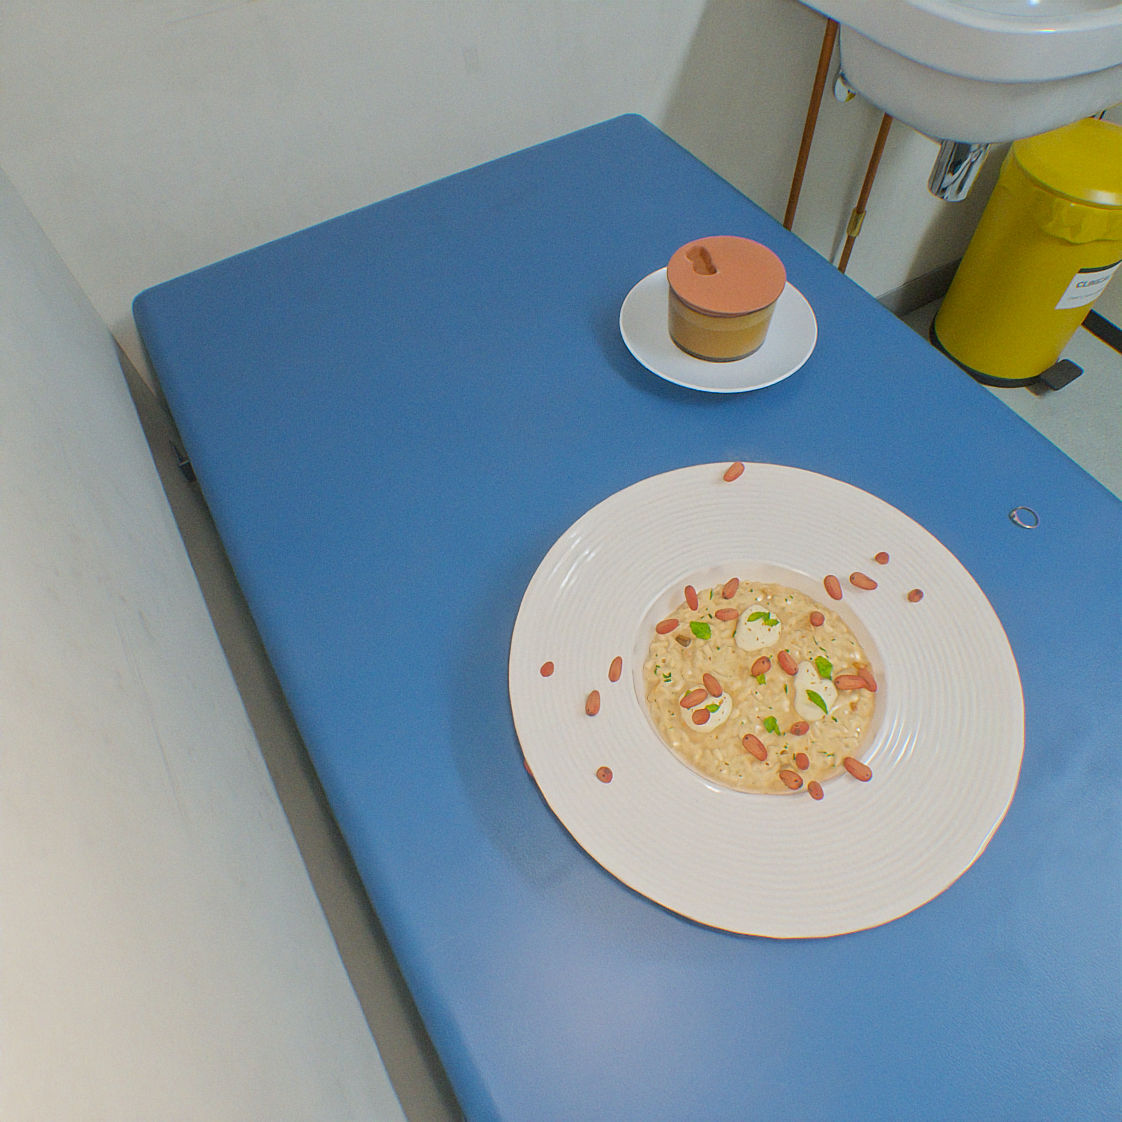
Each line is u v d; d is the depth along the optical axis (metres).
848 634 0.485
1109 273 1.333
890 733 0.439
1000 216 1.341
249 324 0.704
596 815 0.414
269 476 0.605
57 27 0.594
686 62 0.927
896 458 0.589
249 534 0.575
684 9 0.871
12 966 0.180
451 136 0.845
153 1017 0.229
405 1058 0.488
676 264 0.619
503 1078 0.385
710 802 0.423
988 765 0.418
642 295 0.679
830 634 0.485
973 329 1.497
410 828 0.455
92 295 0.769
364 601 0.540
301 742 0.710
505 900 0.432
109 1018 0.207
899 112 0.809
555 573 0.495
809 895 0.389
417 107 0.801
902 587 0.487
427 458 0.608
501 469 0.599
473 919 0.427
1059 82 0.727
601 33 0.843
